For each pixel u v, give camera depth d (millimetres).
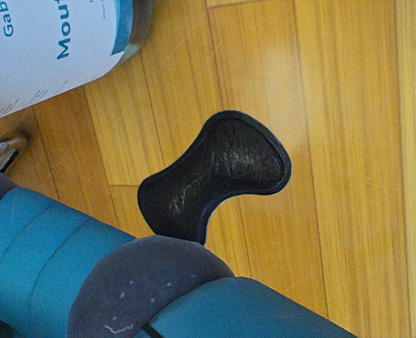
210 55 254
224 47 249
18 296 56
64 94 299
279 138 255
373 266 261
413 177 236
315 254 272
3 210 62
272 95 248
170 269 50
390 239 252
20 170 338
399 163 236
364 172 244
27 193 64
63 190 329
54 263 55
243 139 258
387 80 225
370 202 249
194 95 265
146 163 294
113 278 51
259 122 256
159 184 291
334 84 235
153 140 286
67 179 324
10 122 325
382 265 259
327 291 277
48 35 190
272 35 238
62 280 54
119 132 294
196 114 269
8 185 67
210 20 247
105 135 299
